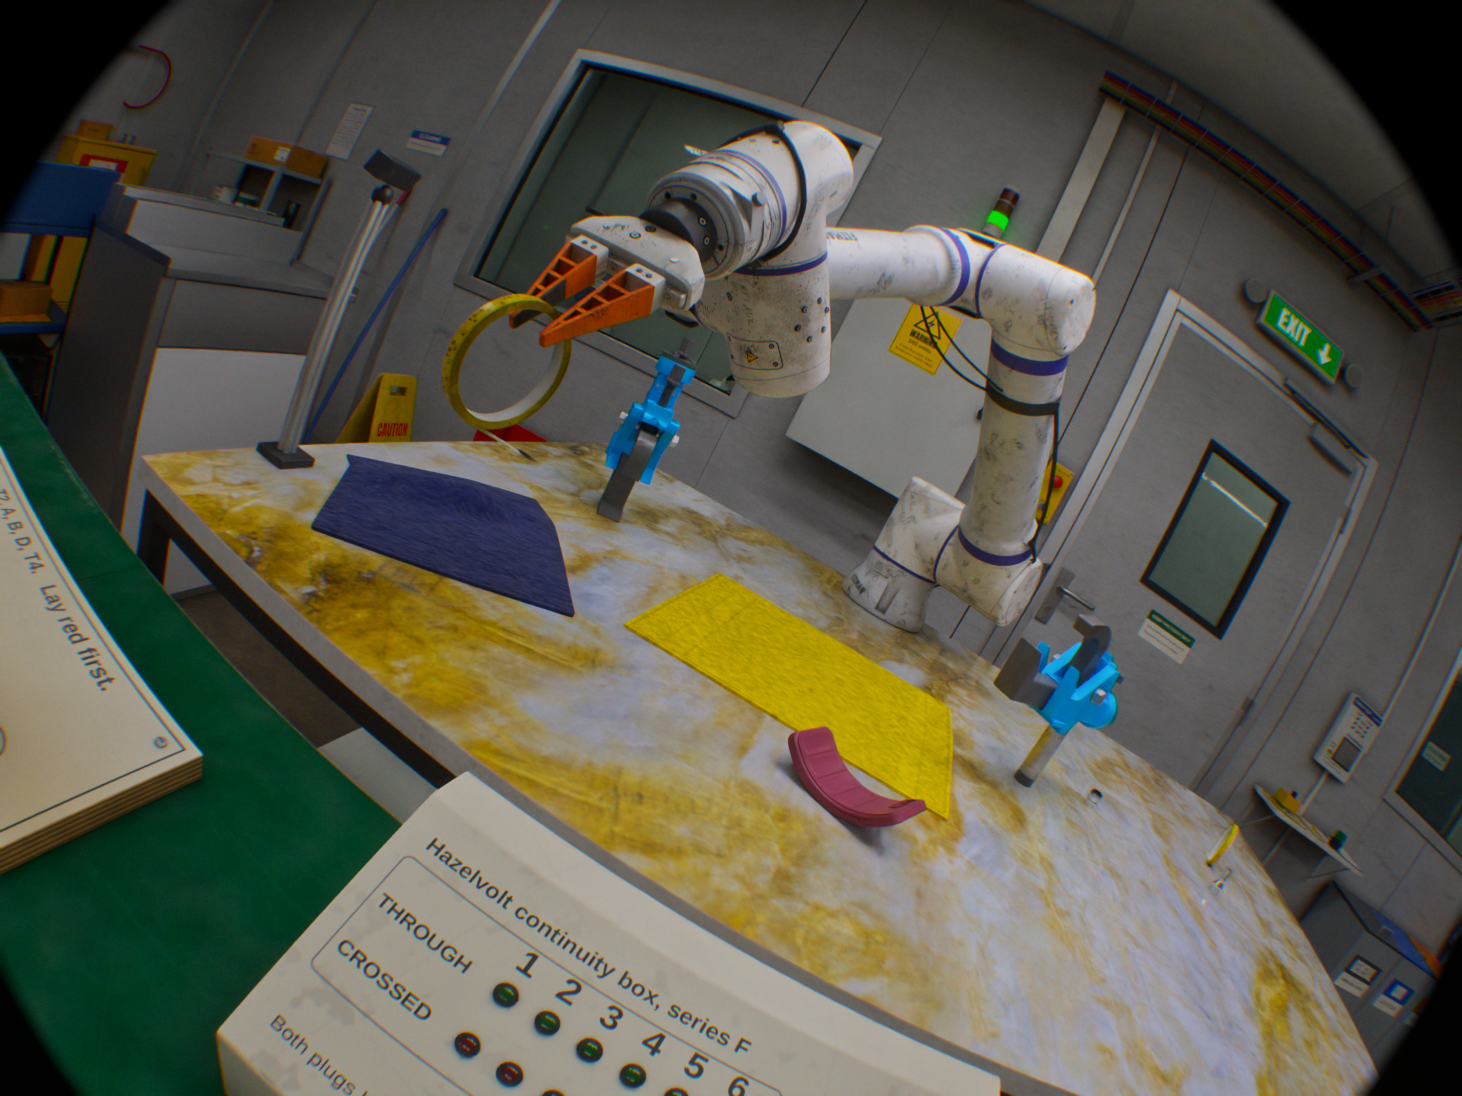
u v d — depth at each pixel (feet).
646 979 0.778
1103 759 4.553
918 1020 1.520
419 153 8.605
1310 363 5.860
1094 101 6.146
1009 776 3.363
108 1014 0.576
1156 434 6.768
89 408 4.145
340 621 1.891
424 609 2.198
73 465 4.344
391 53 8.445
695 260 1.543
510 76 8.012
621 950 0.796
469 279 8.683
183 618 1.394
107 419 4.054
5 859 0.601
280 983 0.623
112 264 3.849
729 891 1.706
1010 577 4.403
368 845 1.189
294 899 0.984
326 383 9.679
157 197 4.162
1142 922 2.499
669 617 3.111
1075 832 3.089
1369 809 6.446
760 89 7.237
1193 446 6.654
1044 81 6.270
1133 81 5.907
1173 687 7.156
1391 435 5.715
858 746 2.827
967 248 3.193
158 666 1.218
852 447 7.190
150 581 1.417
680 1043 0.731
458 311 8.835
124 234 3.761
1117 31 5.491
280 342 5.193
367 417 8.238
